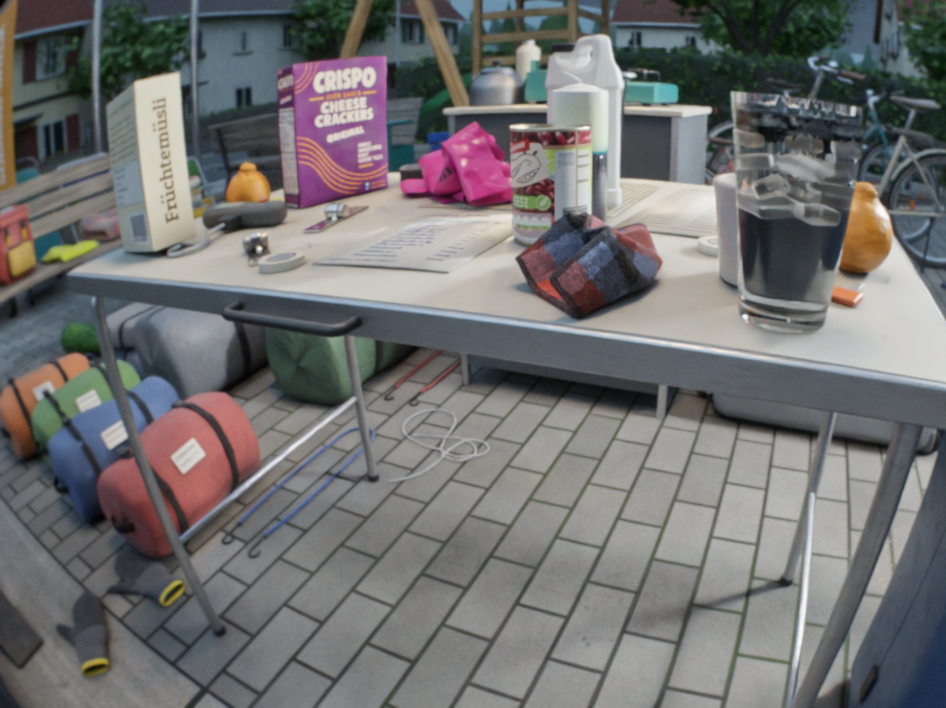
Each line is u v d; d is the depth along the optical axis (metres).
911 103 2.715
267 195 0.771
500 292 0.447
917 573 0.626
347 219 0.707
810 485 0.994
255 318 0.447
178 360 1.554
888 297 0.457
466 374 1.822
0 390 1.567
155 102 0.543
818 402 0.351
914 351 0.361
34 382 1.333
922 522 0.658
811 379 0.347
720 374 0.366
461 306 0.422
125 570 0.999
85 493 1.079
